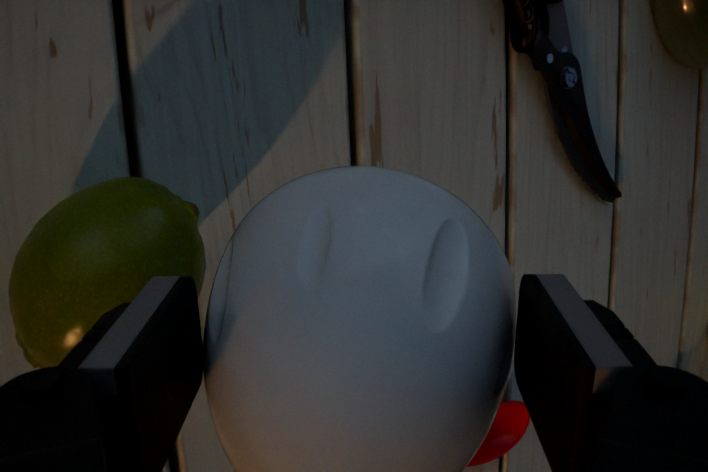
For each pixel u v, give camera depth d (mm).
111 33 231
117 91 236
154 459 95
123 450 87
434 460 100
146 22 237
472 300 108
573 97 359
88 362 86
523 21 323
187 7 244
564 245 393
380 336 98
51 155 228
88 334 103
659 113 425
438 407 99
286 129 277
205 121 257
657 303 466
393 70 301
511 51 342
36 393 75
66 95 226
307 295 102
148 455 93
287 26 268
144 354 92
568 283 110
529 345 112
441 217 115
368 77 294
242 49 259
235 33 257
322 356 97
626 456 56
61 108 226
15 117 218
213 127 259
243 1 256
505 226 369
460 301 106
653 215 442
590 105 383
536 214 374
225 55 256
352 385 96
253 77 264
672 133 438
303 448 96
